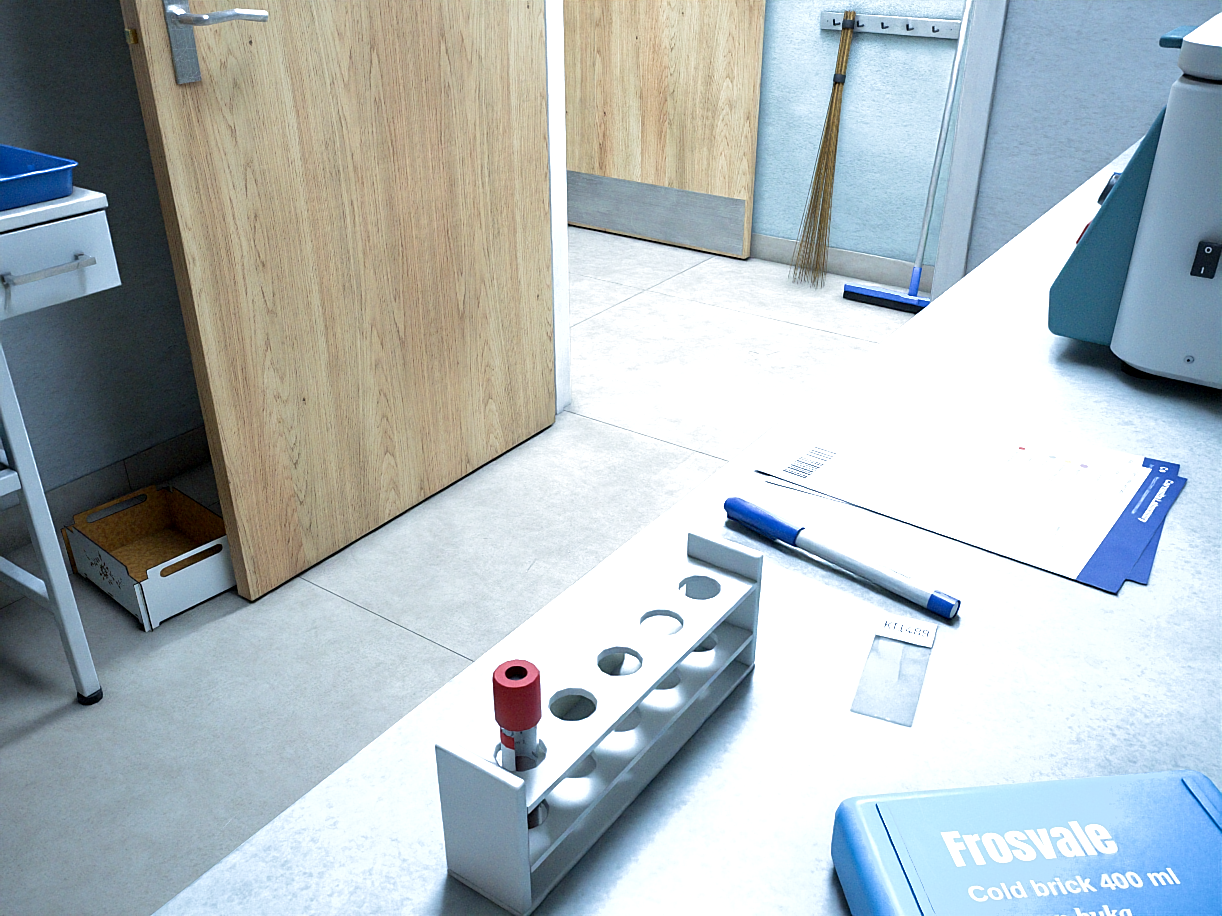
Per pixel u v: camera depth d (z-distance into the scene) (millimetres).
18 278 1445
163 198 1669
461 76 2089
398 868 387
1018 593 538
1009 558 566
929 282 3551
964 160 1852
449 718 457
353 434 2112
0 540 2149
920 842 357
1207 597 535
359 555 2165
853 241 3656
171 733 1710
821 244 3571
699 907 372
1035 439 686
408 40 1954
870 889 344
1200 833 360
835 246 3702
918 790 421
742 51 3555
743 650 480
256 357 1866
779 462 657
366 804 414
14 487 1562
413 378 2211
